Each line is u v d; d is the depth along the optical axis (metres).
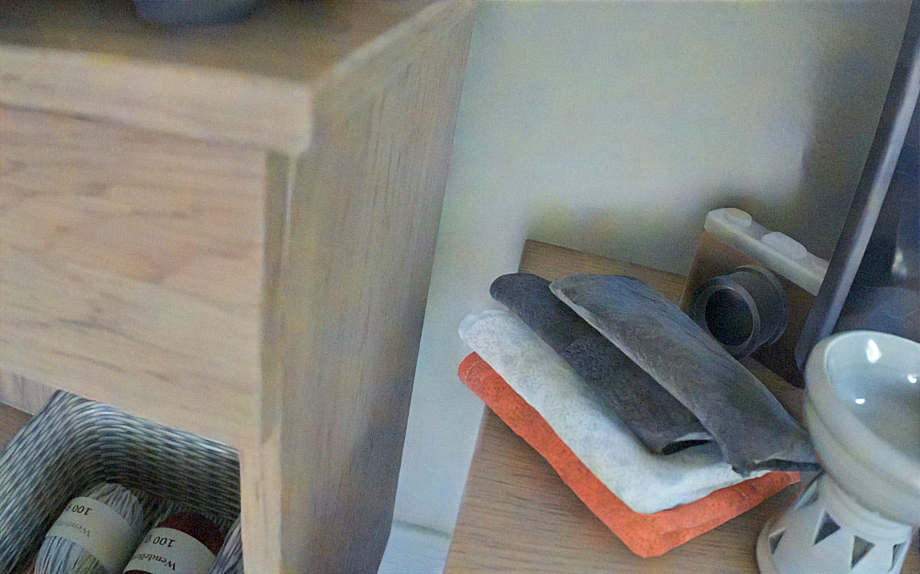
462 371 0.463
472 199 0.673
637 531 0.354
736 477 0.383
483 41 0.605
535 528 0.370
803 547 0.336
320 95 0.192
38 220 0.237
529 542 0.361
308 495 0.359
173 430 0.725
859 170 0.596
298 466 0.326
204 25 0.231
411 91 0.387
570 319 0.456
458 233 0.691
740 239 0.529
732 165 0.618
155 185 0.223
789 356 0.516
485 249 0.694
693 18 0.566
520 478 0.400
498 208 0.673
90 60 0.191
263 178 0.216
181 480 0.752
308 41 0.227
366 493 0.561
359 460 0.494
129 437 0.740
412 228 0.499
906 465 0.264
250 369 0.250
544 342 0.459
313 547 0.397
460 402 0.779
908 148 0.348
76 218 0.234
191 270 0.235
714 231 0.545
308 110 0.189
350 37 0.239
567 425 0.387
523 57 0.606
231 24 0.237
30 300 0.255
